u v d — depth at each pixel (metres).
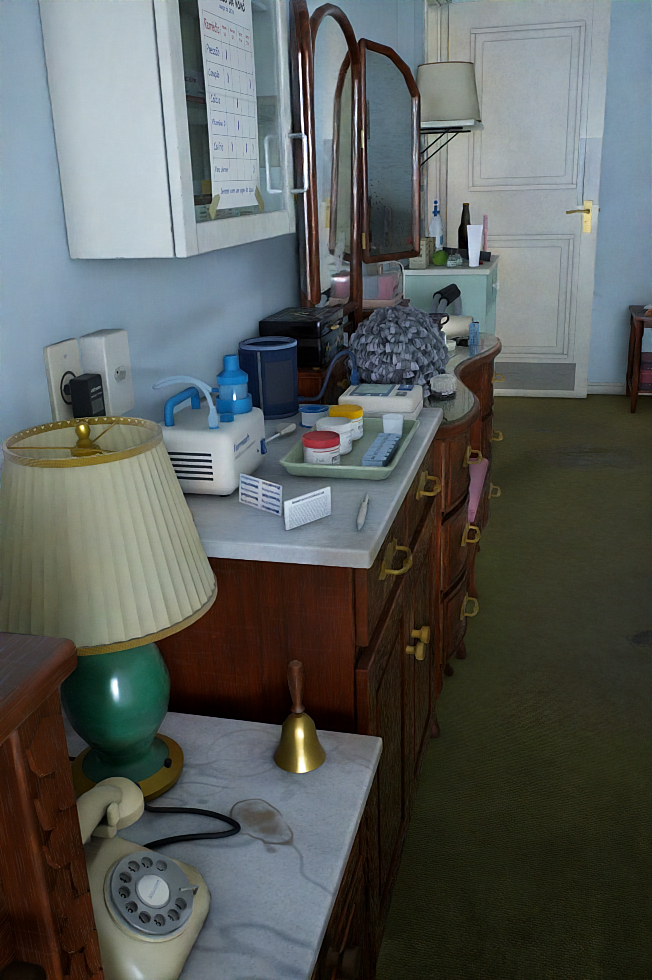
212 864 0.886
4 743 0.445
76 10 1.042
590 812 1.809
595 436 4.361
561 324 4.965
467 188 4.847
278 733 1.093
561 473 3.845
